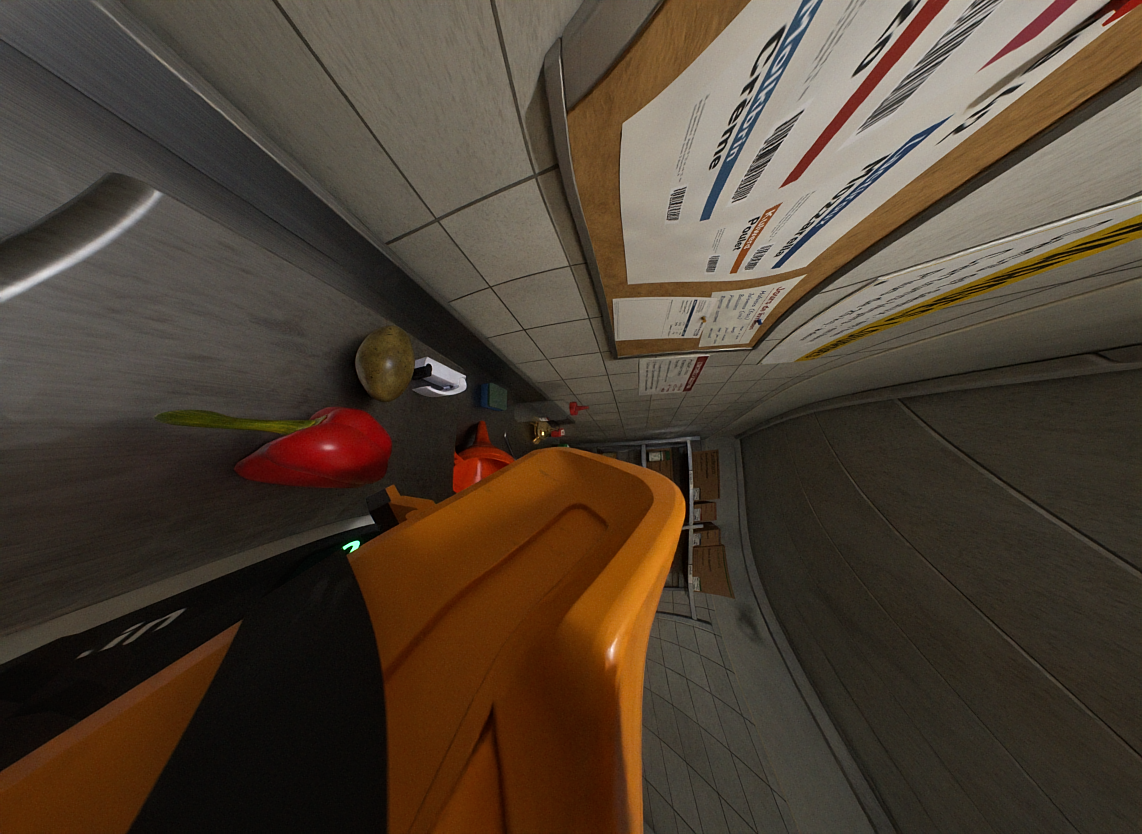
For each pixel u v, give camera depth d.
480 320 0.486
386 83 0.185
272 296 0.182
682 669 1.655
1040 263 0.378
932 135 0.227
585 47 0.159
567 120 0.178
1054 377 0.691
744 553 1.704
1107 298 0.478
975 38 0.198
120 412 0.148
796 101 0.189
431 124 0.192
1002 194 0.291
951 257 0.341
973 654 0.924
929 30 0.189
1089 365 0.646
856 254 0.302
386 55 0.178
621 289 0.388
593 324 0.508
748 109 0.185
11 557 0.140
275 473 0.149
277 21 0.184
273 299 0.182
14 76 0.206
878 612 1.064
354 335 0.224
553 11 0.161
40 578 0.143
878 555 0.988
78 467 0.144
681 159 0.197
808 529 1.195
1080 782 0.904
